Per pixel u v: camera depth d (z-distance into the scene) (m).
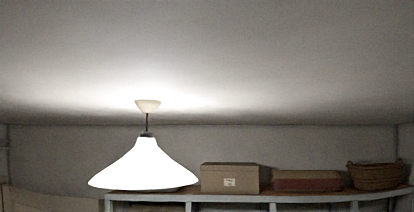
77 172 1.993
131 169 0.707
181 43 0.337
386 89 0.620
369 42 0.326
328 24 0.280
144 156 0.750
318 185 1.633
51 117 1.405
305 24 0.281
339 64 0.426
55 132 2.033
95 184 0.690
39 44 0.331
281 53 0.375
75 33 0.304
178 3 0.240
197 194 1.596
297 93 0.684
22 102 0.848
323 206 1.896
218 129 1.986
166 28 0.293
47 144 2.026
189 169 1.963
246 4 0.241
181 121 1.654
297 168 1.933
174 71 0.471
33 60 0.398
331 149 1.938
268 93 0.684
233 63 0.422
